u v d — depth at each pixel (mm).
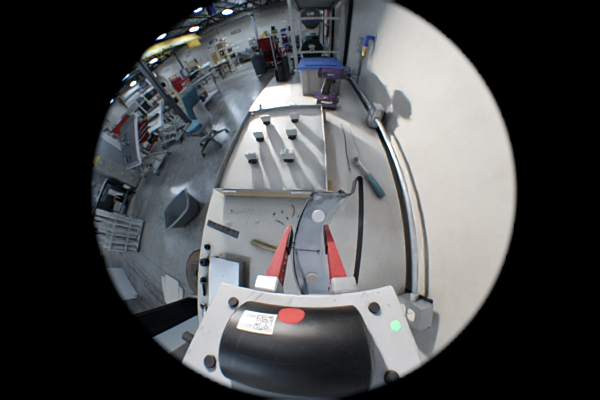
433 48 113
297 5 561
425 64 167
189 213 1202
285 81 856
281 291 76
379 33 280
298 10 690
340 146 485
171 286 916
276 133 453
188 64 5345
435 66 140
